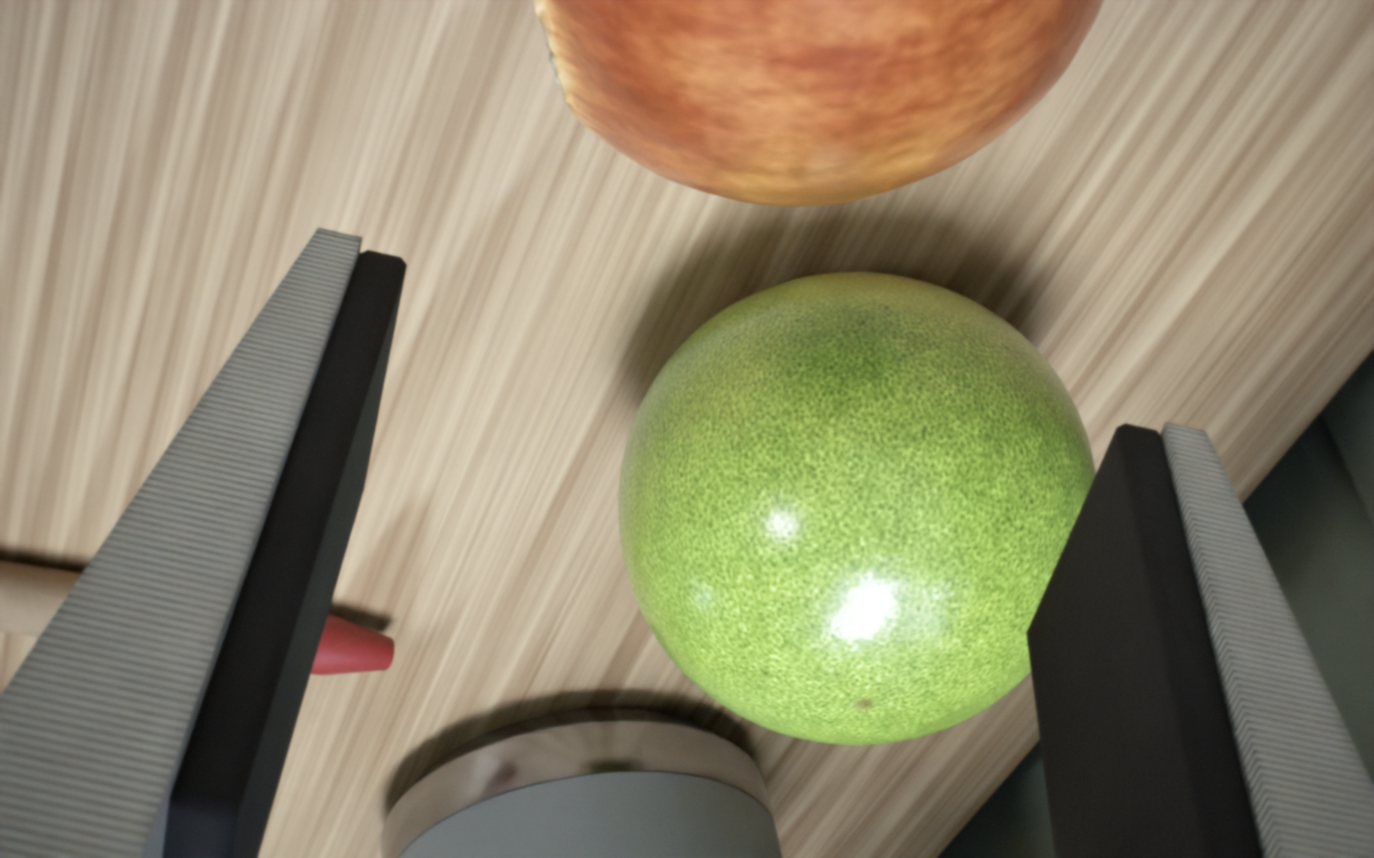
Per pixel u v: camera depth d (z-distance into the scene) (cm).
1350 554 38.2
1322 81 30.8
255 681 6.3
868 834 48.0
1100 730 8.1
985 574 28.4
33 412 31.7
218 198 28.9
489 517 35.8
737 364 29.3
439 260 30.6
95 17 26.0
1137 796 7.5
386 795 42.8
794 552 28.2
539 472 35.1
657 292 32.0
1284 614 7.8
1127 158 31.4
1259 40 29.9
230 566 6.6
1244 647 7.6
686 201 30.5
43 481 33.0
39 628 34.1
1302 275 34.4
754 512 28.3
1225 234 33.2
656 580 29.8
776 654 28.9
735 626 28.9
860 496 28.0
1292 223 33.3
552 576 37.5
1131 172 31.7
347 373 7.8
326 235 8.4
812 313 29.5
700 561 28.9
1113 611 8.3
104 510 33.9
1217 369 36.1
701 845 39.2
